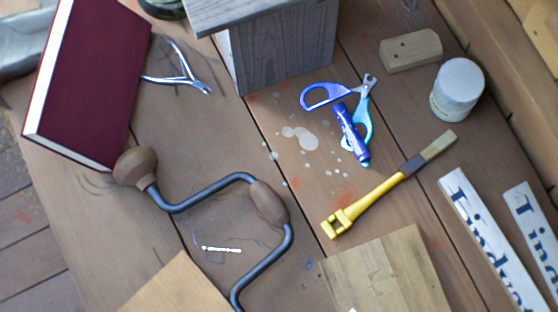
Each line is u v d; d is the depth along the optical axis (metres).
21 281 1.892
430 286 0.988
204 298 0.984
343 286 0.990
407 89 1.089
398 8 1.127
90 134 1.000
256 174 1.055
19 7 1.140
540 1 0.815
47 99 0.944
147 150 1.010
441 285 1.005
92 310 1.001
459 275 1.009
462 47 1.117
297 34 0.970
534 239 1.002
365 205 1.029
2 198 1.959
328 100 1.077
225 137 1.071
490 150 1.060
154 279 1.002
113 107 1.035
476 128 1.070
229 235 1.030
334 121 1.075
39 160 1.065
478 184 1.046
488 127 1.070
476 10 0.914
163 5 1.081
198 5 0.843
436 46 1.083
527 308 0.975
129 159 0.995
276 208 1.007
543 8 0.816
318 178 1.051
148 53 1.111
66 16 0.983
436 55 1.080
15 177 1.974
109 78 1.031
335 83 1.084
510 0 0.912
